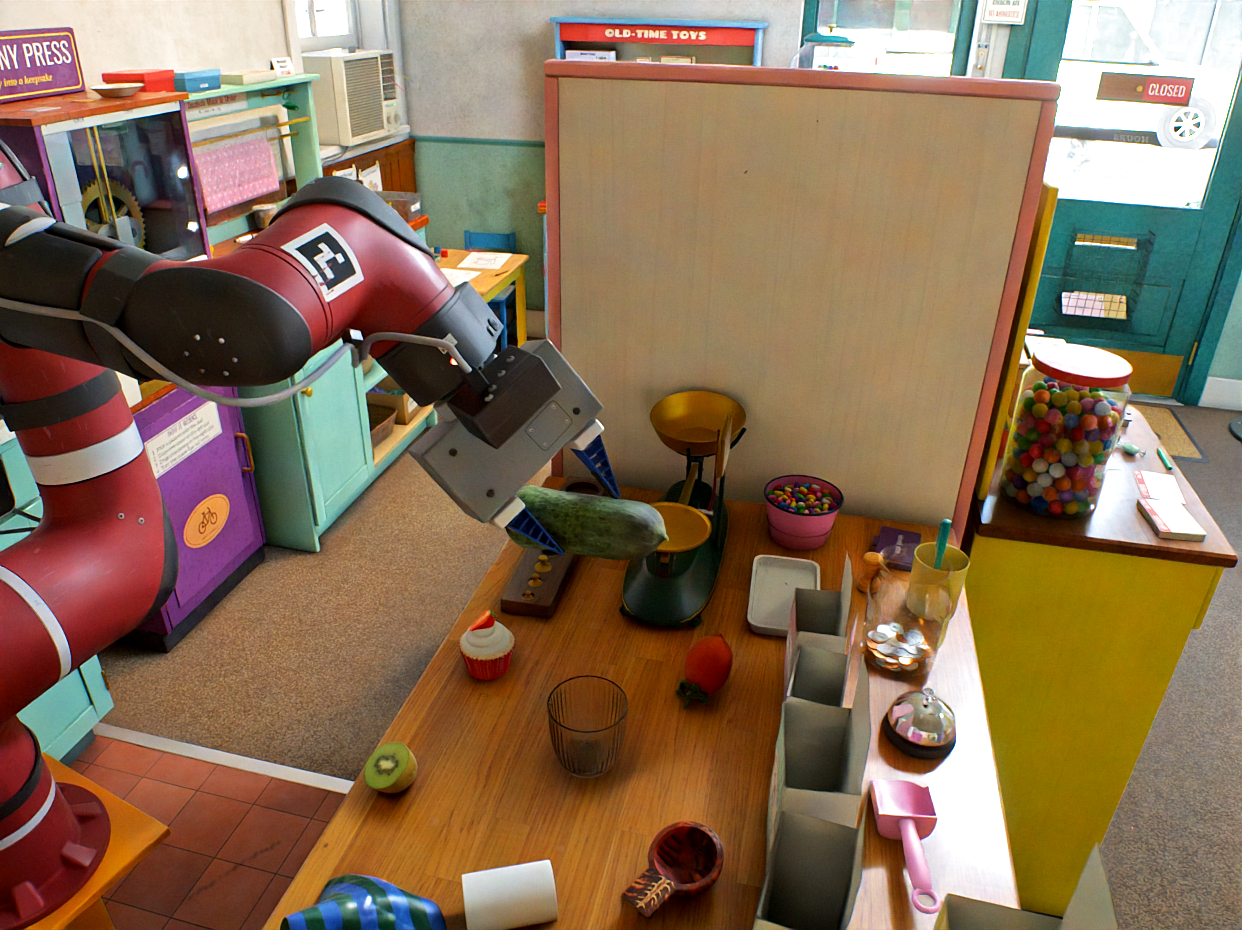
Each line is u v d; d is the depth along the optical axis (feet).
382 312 2.090
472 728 3.307
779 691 3.510
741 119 4.019
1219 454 12.106
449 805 2.987
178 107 7.274
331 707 7.564
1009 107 3.740
